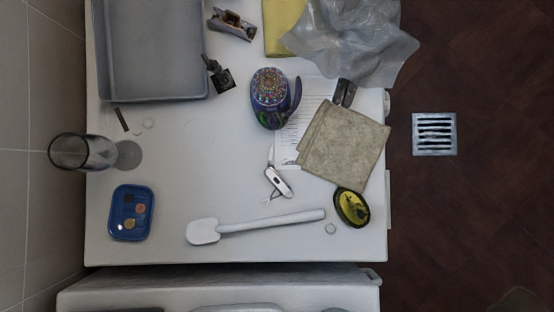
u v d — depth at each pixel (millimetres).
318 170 830
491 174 1685
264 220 799
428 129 1717
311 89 841
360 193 817
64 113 924
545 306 1668
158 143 838
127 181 836
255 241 832
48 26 876
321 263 1023
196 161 837
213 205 834
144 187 815
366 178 828
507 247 1676
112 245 832
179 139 838
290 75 843
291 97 840
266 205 831
